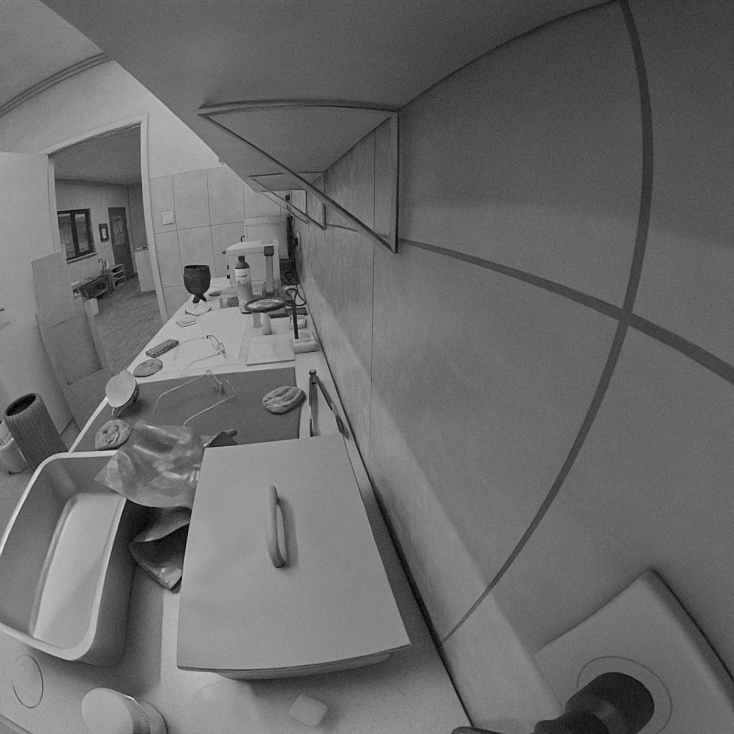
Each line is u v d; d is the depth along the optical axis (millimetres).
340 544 241
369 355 353
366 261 321
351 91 147
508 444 128
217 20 59
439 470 202
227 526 249
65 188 3835
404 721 143
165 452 359
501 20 59
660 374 58
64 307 1548
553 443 101
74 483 319
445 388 184
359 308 374
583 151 68
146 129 1429
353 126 225
